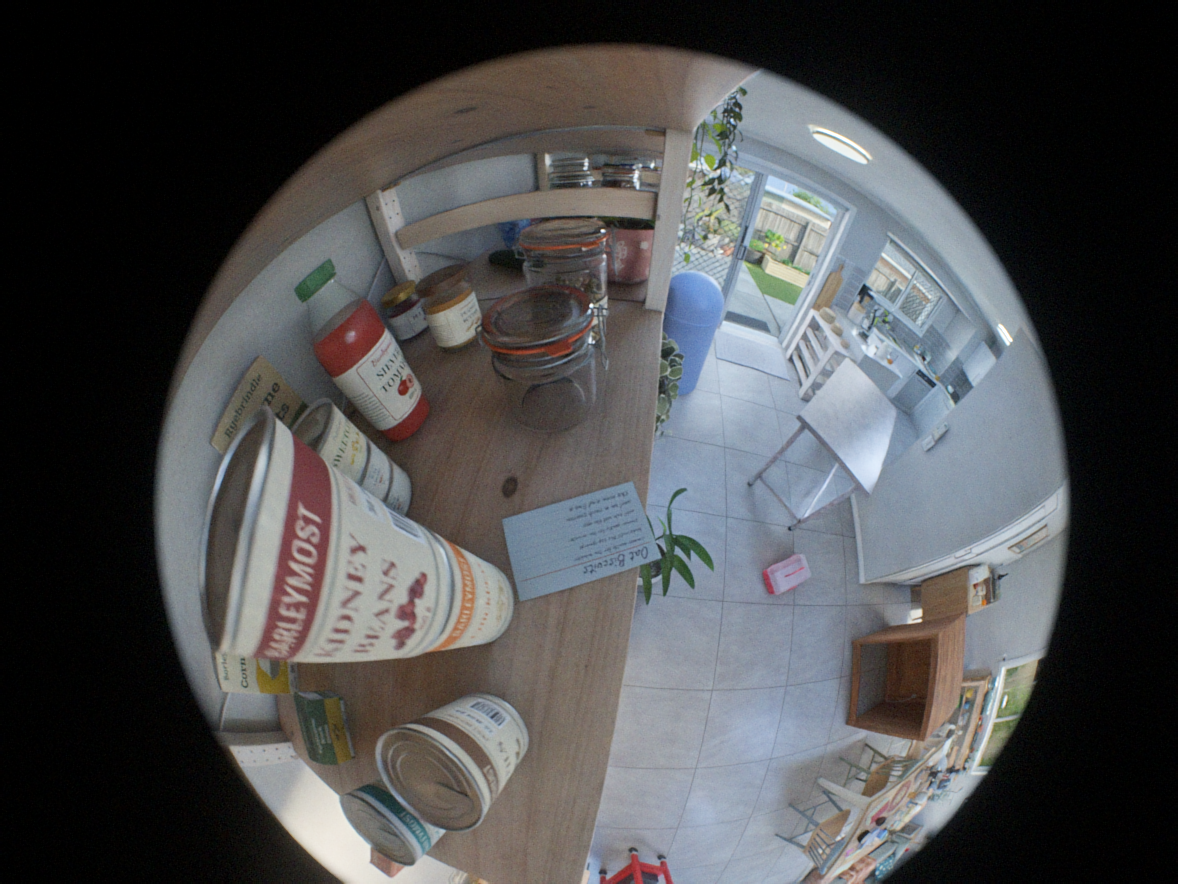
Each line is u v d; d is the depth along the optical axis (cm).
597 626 22.3
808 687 149.6
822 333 227.4
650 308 38.5
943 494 98.4
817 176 72.6
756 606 173.6
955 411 80.6
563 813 15.2
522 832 13.7
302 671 16.4
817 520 198.4
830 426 126.0
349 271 20.6
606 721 19.2
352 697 17.0
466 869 9.2
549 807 15.4
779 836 88.5
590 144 31.1
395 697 18.1
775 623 169.0
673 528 192.7
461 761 9.4
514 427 29.1
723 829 104.9
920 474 122.3
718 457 215.1
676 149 13.5
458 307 27.9
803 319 233.7
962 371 145.0
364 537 6.8
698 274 146.3
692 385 231.0
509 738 15.1
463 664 20.3
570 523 25.2
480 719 14.5
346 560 5.8
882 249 119.0
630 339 35.2
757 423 230.9
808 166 66.9
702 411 231.8
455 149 10.0
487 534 24.7
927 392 213.5
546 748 18.0
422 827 7.6
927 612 140.1
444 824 7.1
